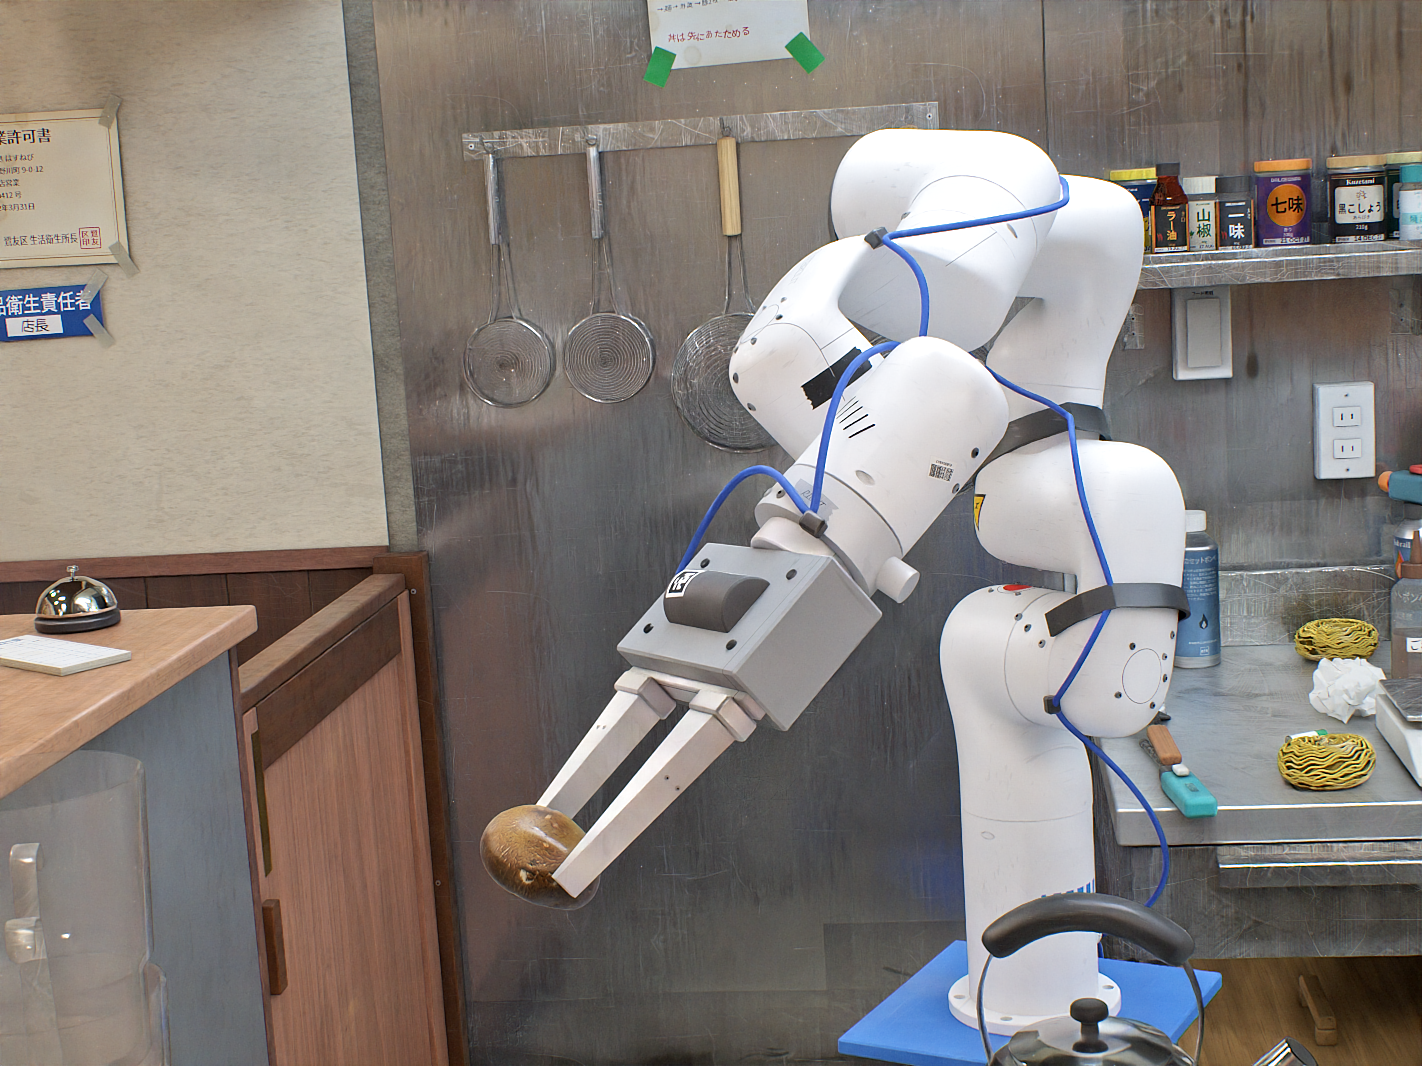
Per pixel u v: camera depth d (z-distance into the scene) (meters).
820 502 1.105
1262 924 2.248
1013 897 1.566
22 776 1.720
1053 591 1.550
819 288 1.205
